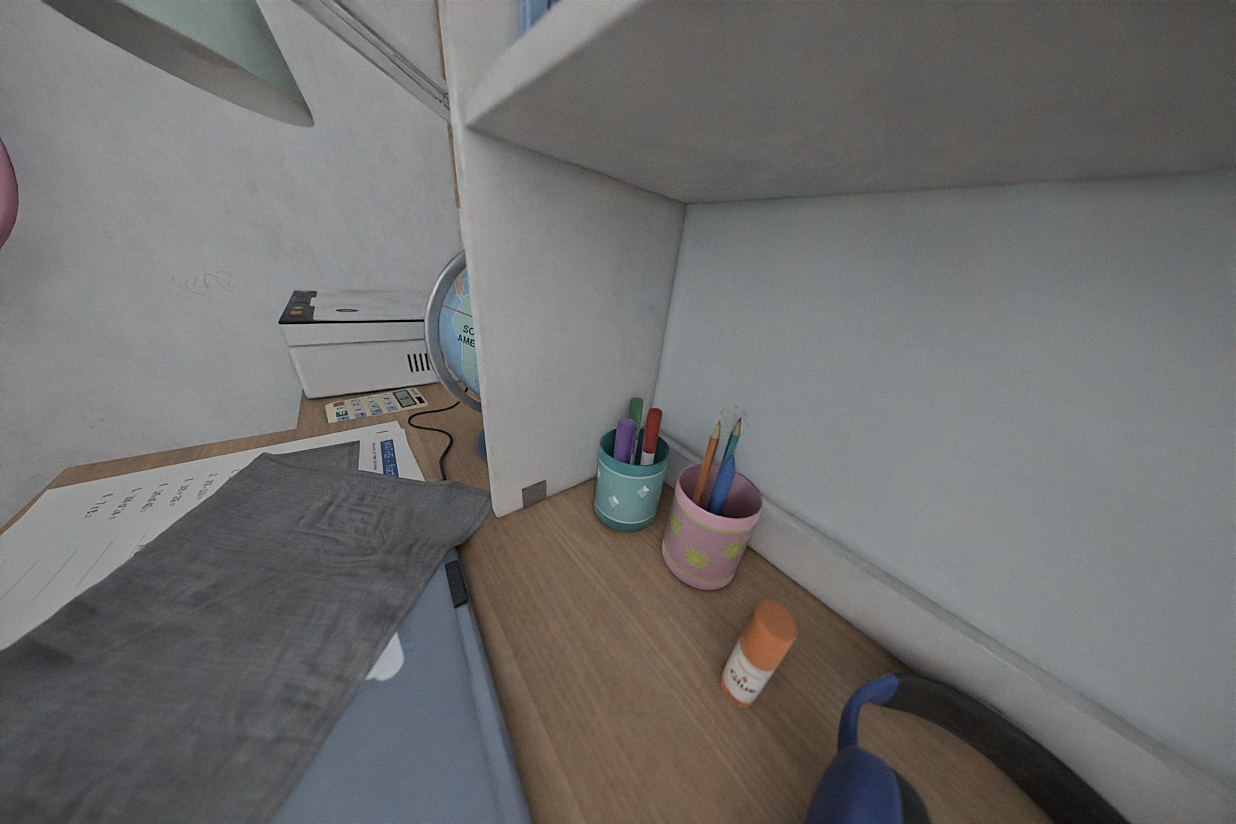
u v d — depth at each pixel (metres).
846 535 0.284
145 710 0.168
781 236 0.273
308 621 0.214
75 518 0.285
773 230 0.277
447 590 0.247
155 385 0.747
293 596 0.227
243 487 0.329
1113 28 0.076
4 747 0.151
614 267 0.309
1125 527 0.172
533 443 0.333
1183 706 0.170
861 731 0.213
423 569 0.257
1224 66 0.083
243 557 0.268
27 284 0.601
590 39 0.103
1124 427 0.166
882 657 0.258
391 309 0.685
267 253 0.775
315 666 0.193
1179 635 0.167
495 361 0.269
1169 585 0.166
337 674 0.191
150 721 0.164
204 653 0.191
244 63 0.204
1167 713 0.175
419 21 0.782
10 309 0.600
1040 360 0.182
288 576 0.256
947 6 0.076
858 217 0.231
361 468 0.389
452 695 0.189
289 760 0.158
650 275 0.344
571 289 0.288
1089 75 0.092
